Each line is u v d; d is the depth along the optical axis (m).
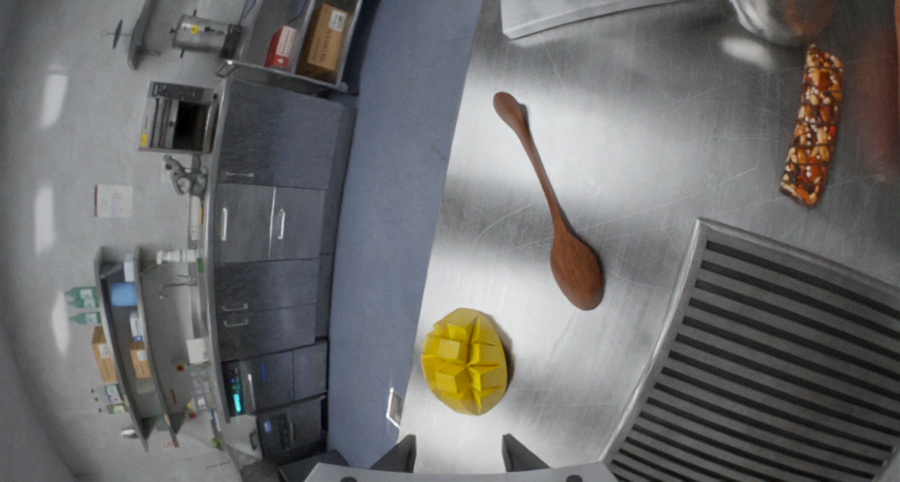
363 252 1.962
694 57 0.173
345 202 2.090
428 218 1.598
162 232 1.658
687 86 0.181
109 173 1.271
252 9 1.332
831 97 0.097
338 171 2.047
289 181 1.739
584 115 0.237
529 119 0.270
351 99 2.061
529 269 0.275
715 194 0.176
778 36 0.113
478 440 0.312
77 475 0.983
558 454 0.252
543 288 0.266
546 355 0.264
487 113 0.298
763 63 0.137
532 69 0.264
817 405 0.096
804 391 0.103
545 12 0.233
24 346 0.794
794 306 0.116
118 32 0.932
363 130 1.958
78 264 1.182
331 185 2.038
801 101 0.118
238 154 1.464
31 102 0.664
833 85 0.093
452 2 1.466
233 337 1.672
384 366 1.868
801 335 0.111
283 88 1.982
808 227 0.129
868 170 0.088
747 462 0.121
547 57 0.254
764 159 0.149
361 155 1.968
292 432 2.107
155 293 1.681
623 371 0.220
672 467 0.157
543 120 0.261
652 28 0.191
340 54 1.816
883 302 0.068
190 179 1.364
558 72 0.249
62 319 1.089
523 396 0.278
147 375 1.516
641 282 0.213
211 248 1.454
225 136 1.380
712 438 0.142
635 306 0.216
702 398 0.151
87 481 1.019
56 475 0.686
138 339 1.469
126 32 1.051
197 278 1.818
